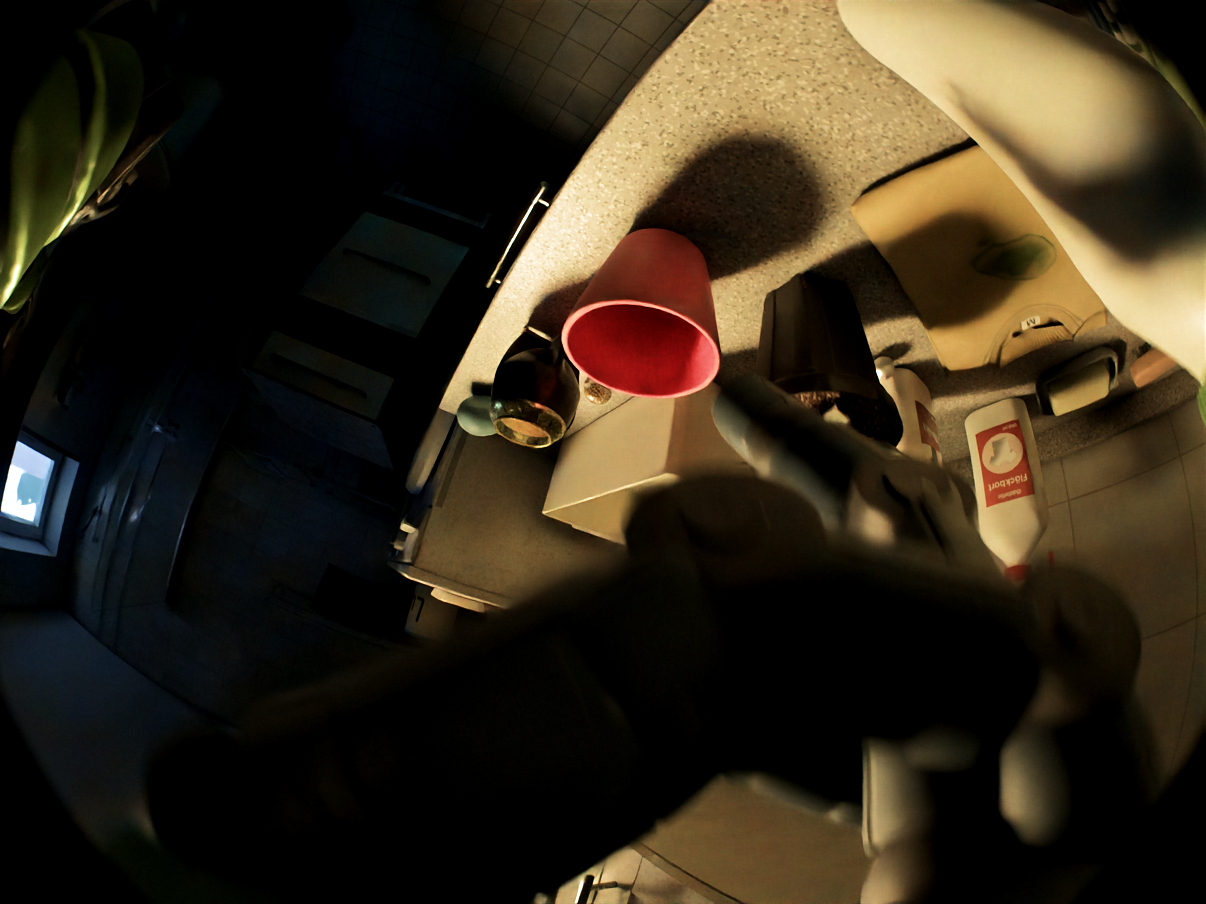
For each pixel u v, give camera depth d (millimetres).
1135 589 157
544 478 743
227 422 1664
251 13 478
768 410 84
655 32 698
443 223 1252
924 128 158
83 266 600
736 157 224
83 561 846
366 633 1680
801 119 187
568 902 275
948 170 161
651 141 227
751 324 358
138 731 533
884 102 156
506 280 373
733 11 138
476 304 1797
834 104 170
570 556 723
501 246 1461
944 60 55
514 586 652
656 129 219
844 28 126
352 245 1044
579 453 581
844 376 219
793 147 205
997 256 187
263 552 1651
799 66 157
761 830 321
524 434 420
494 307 411
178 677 1077
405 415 1225
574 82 860
